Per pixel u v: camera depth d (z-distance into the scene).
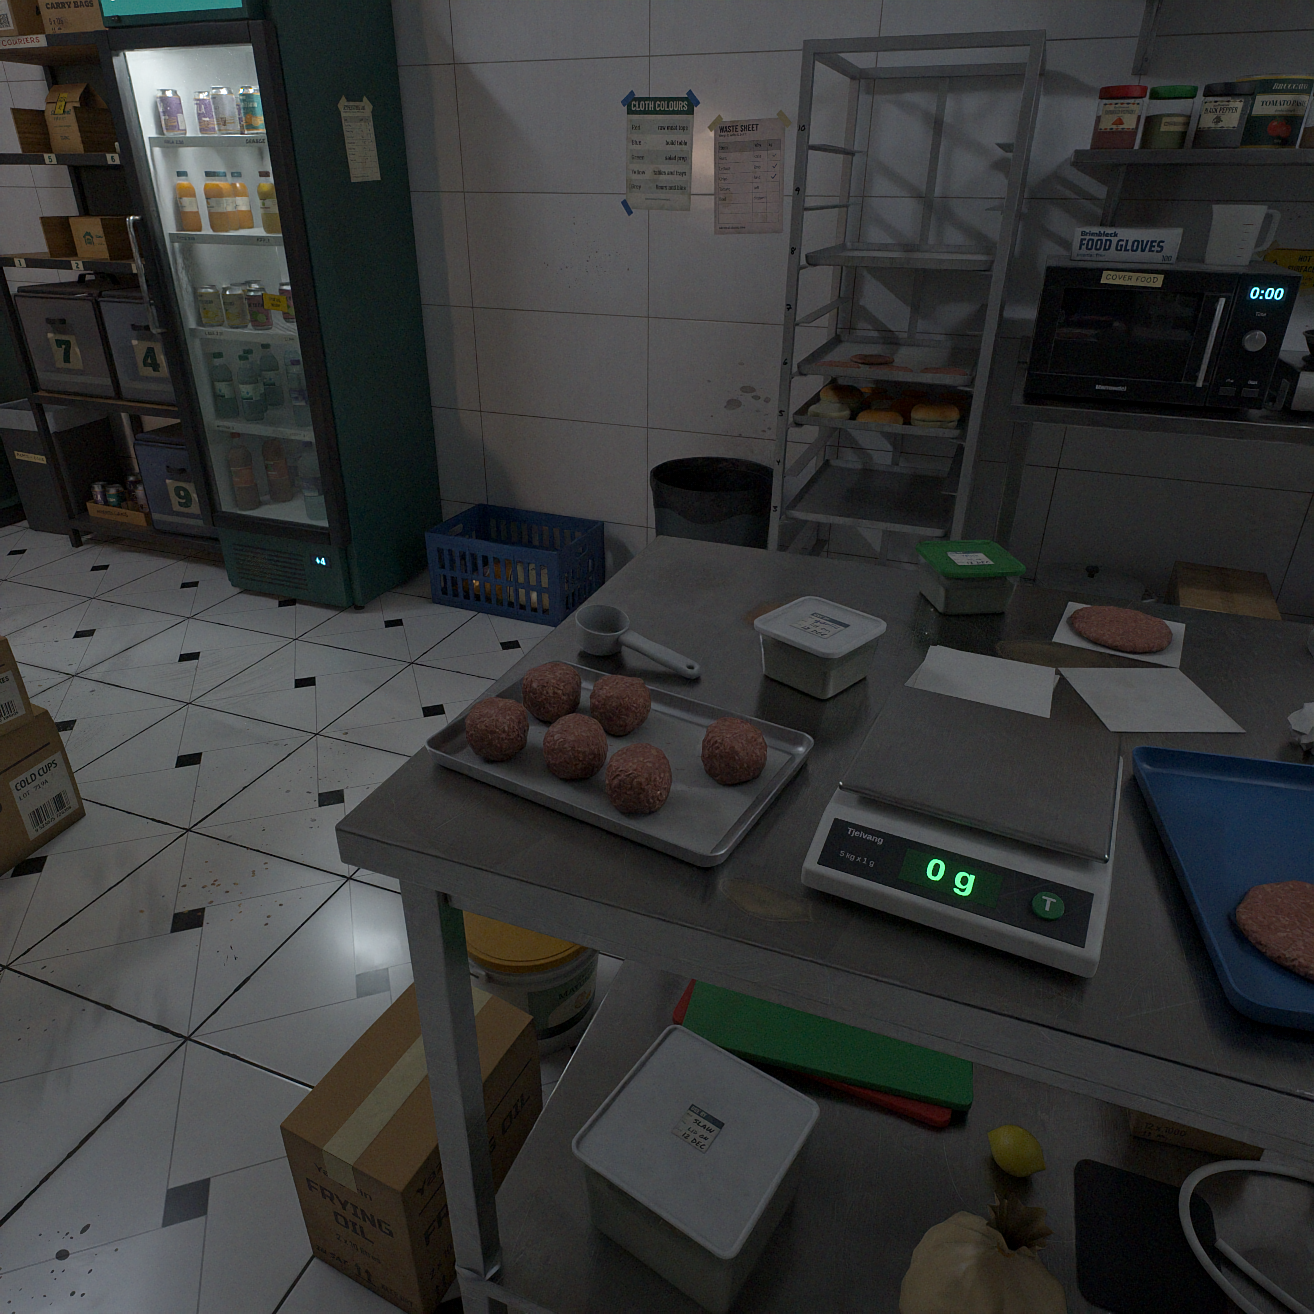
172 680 2.777
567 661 1.005
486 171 2.957
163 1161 1.417
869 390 2.687
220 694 2.703
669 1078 1.123
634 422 3.136
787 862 0.710
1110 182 2.375
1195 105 2.255
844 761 0.834
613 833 0.740
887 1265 1.058
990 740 0.756
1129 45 2.252
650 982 1.430
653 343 2.997
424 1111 1.185
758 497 2.669
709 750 0.784
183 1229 1.325
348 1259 1.242
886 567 1.257
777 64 2.539
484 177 2.967
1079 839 0.642
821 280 2.732
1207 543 2.655
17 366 3.890
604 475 3.262
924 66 2.380
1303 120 2.195
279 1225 1.331
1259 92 2.074
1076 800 0.683
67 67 3.338
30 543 3.811
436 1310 1.232
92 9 2.801
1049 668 0.980
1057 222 2.459
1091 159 2.095
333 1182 1.163
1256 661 1.015
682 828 0.740
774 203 2.688
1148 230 2.063
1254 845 0.727
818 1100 1.248
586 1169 1.068
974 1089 1.264
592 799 0.774
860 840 0.675
